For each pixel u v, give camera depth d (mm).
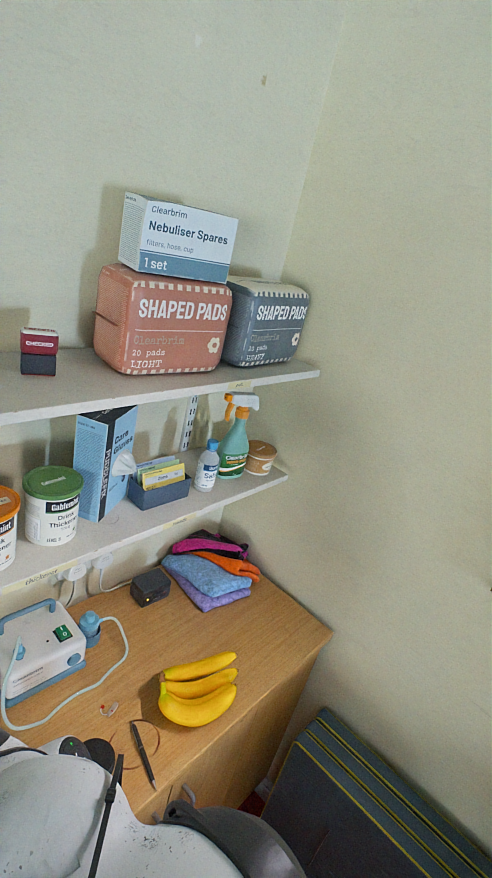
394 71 967
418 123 954
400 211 1009
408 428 1084
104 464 858
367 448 1164
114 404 728
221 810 304
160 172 865
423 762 1215
